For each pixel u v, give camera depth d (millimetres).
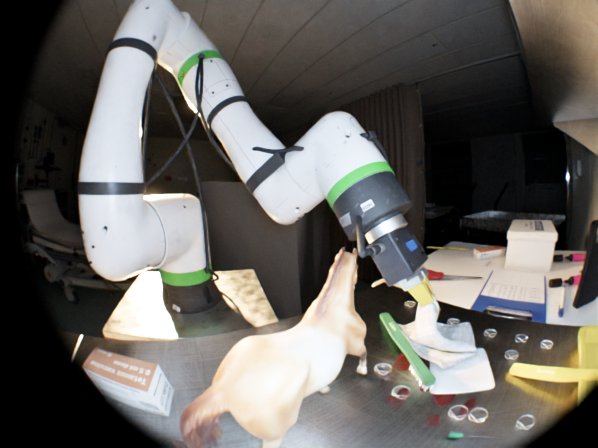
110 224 158
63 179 1327
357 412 108
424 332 196
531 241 394
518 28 156
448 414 86
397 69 1612
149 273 406
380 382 149
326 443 70
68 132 1402
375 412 107
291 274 1389
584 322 125
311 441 71
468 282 414
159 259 249
